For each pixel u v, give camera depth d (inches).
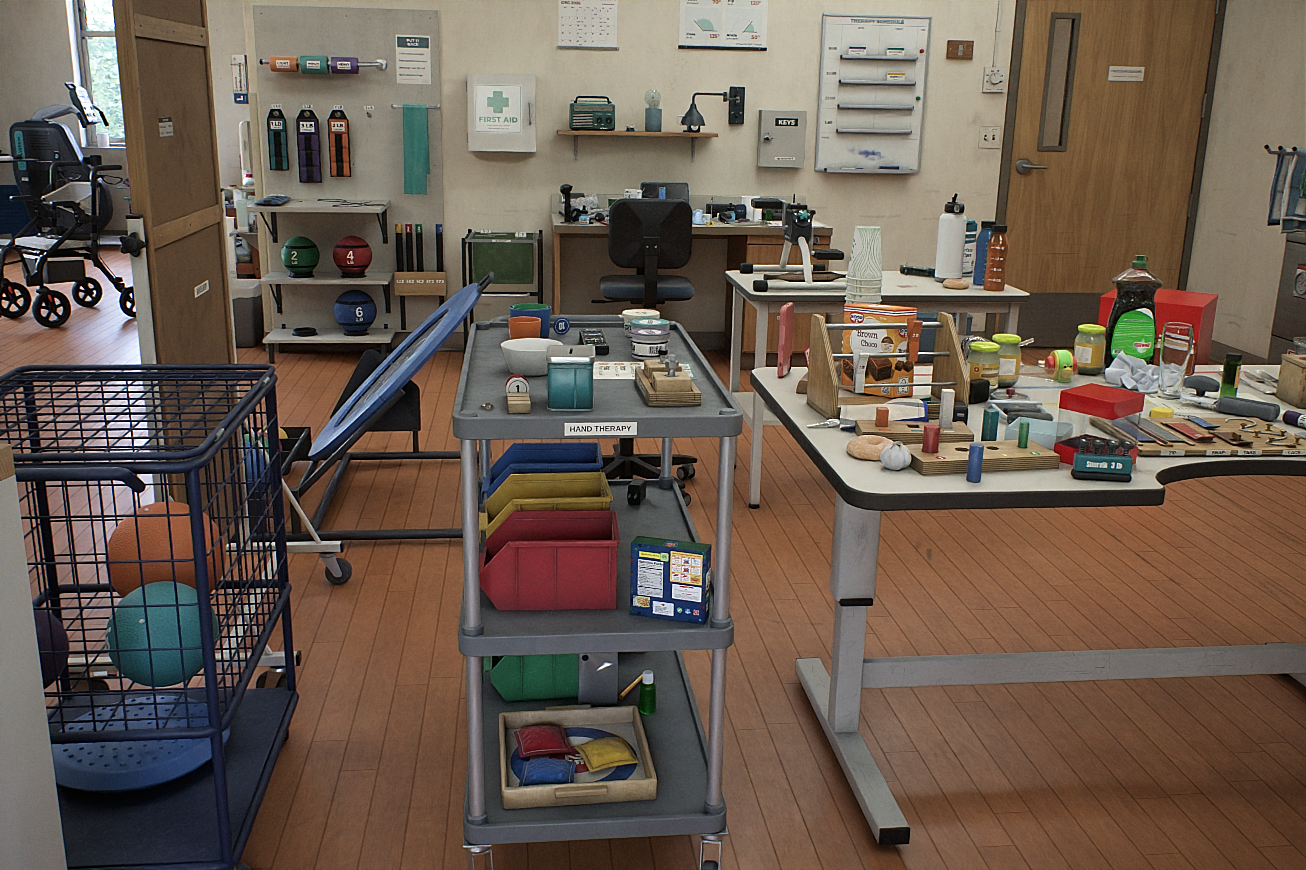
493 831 78.14
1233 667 102.25
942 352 93.13
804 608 128.58
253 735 91.70
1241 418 90.74
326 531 143.35
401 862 84.77
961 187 256.44
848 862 85.83
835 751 97.98
